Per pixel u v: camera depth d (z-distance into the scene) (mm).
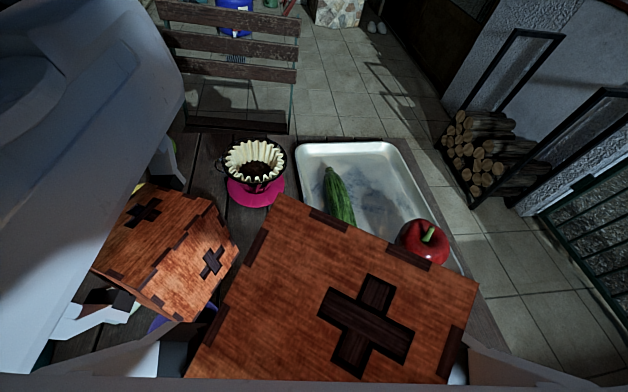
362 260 70
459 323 62
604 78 1175
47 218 98
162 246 139
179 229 146
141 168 145
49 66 95
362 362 77
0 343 84
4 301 85
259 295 73
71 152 107
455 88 2095
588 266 1272
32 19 102
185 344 74
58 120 105
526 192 1466
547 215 1452
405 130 1941
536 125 1466
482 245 1387
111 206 125
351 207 470
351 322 67
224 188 503
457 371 72
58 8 108
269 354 68
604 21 1171
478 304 427
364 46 2798
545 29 1422
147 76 150
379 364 62
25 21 102
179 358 73
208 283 173
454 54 2177
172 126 1628
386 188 558
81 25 102
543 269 1345
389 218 510
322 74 2290
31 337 92
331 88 2164
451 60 2213
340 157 598
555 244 1460
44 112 86
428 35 2519
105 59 126
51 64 97
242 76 900
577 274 1355
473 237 1412
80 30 102
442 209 1508
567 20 1320
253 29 802
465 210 1527
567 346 1117
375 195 542
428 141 1897
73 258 107
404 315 65
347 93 2150
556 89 1366
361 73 2402
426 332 63
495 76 1728
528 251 1403
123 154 132
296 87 2100
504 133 1534
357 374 65
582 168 1246
